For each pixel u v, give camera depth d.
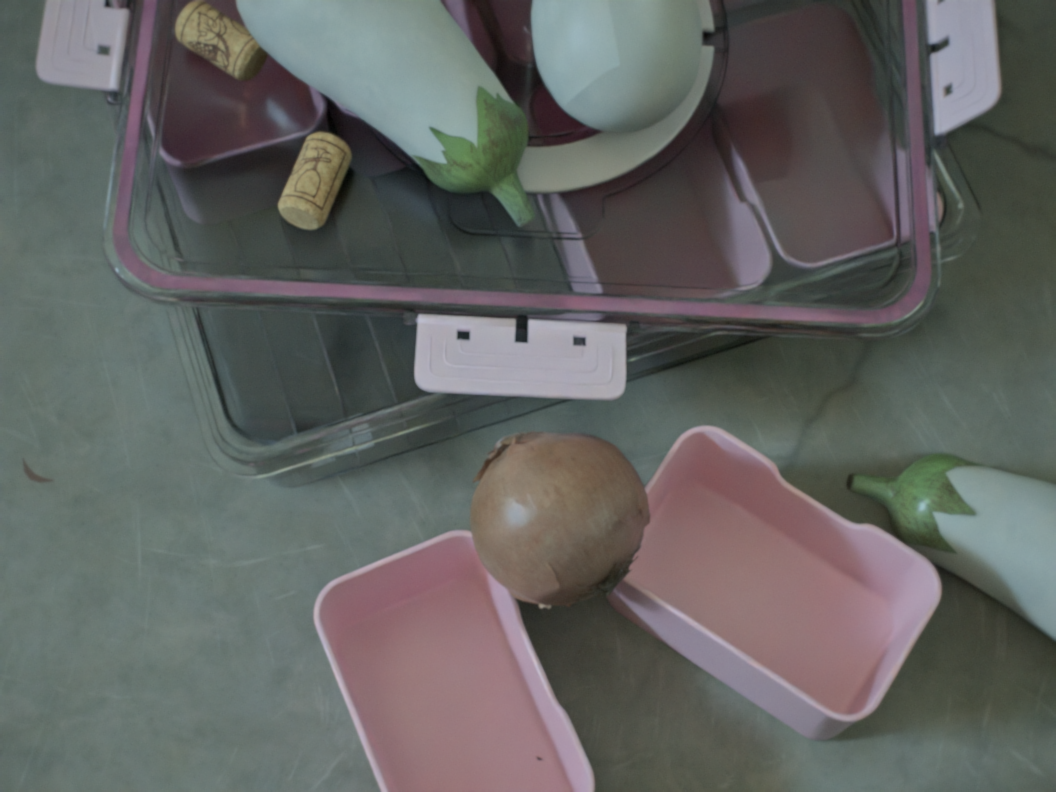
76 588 0.777
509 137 0.715
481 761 0.750
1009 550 0.739
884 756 0.757
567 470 0.668
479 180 0.721
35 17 0.888
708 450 0.762
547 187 0.757
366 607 0.761
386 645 0.768
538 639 0.773
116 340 0.823
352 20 0.706
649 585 0.781
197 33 0.754
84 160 0.858
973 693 0.768
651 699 0.764
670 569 0.784
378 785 0.748
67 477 0.797
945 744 0.760
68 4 0.776
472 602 0.776
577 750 0.689
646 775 0.752
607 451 0.683
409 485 0.799
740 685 0.749
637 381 0.821
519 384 0.715
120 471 0.798
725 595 0.780
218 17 0.755
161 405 0.811
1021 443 0.813
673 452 0.737
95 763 0.749
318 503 0.795
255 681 0.764
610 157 0.764
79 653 0.767
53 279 0.834
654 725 0.760
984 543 0.744
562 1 0.717
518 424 0.811
